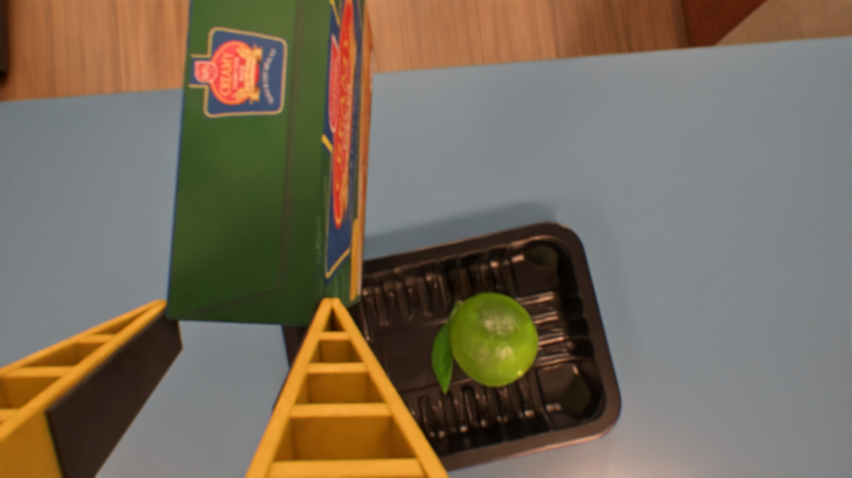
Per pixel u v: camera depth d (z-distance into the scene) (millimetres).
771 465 367
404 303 374
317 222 135
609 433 370
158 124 394
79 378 100
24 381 100
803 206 385
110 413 109
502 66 397
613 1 1320
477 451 340
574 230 384
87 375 102
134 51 1314
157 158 391
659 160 389
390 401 91
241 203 134
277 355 376
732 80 395
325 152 139
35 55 1314
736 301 379
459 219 385
